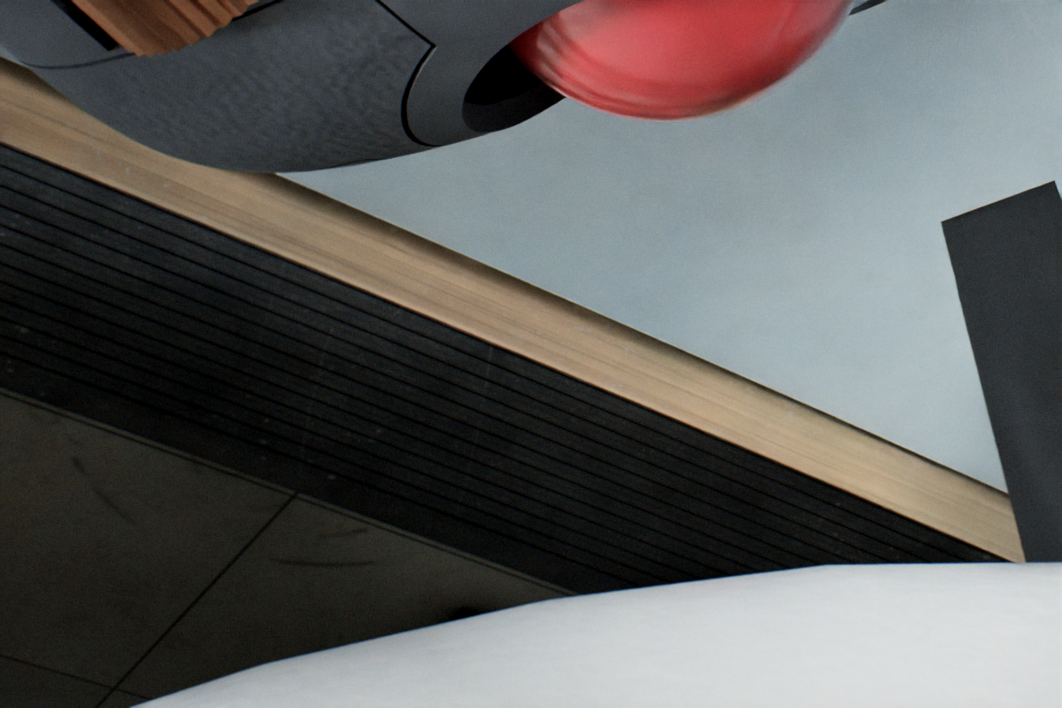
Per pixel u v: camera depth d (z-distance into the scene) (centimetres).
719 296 24.9
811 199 23.8
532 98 18.2
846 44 22.1
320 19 15.2
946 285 24.9
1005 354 5.9
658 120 17.0
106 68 15.8
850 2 17.0
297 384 146.3
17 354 143.3
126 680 172.8
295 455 152.2
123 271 137.8
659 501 157.4
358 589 164.9
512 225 23.9
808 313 25.2
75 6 15.5
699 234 24.1
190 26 14.8
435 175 23.3
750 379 26.0
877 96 22.7
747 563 163.7
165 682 173.3
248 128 16.4
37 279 137.9
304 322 141.9
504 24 15.4
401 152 17.4
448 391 147.4
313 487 154.9
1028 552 5.2
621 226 24.0
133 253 136.6
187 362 144.5
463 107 16.9
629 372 25.9
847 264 24.6
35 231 134.9
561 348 25.5
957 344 25.7
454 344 144.0
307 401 147.7
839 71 22.4
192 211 23.6
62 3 15.4
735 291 24.9
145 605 165.4
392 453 152.2
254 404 147.9
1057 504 5.3
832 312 25.2
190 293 139.5
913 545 162.4
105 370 144.8
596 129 22.9
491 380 146.9
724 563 163.4
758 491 156.9
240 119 16.3
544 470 154.4
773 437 26.9
